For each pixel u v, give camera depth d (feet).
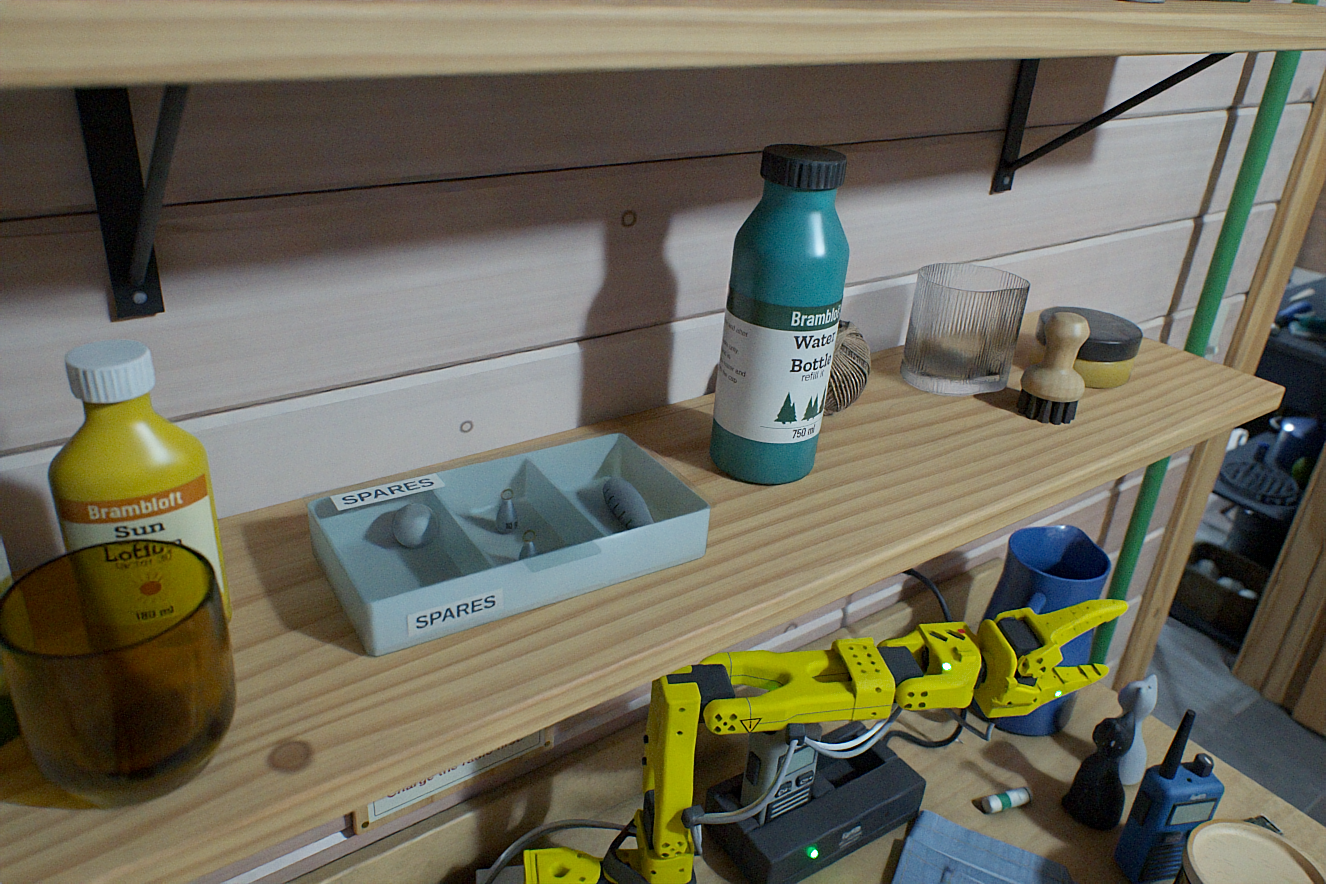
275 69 0.968
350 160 1.823
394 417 2.092
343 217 1.858
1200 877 2.446
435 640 1.657
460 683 1.569
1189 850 2.517
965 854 2.906
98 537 1.450
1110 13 1.706
